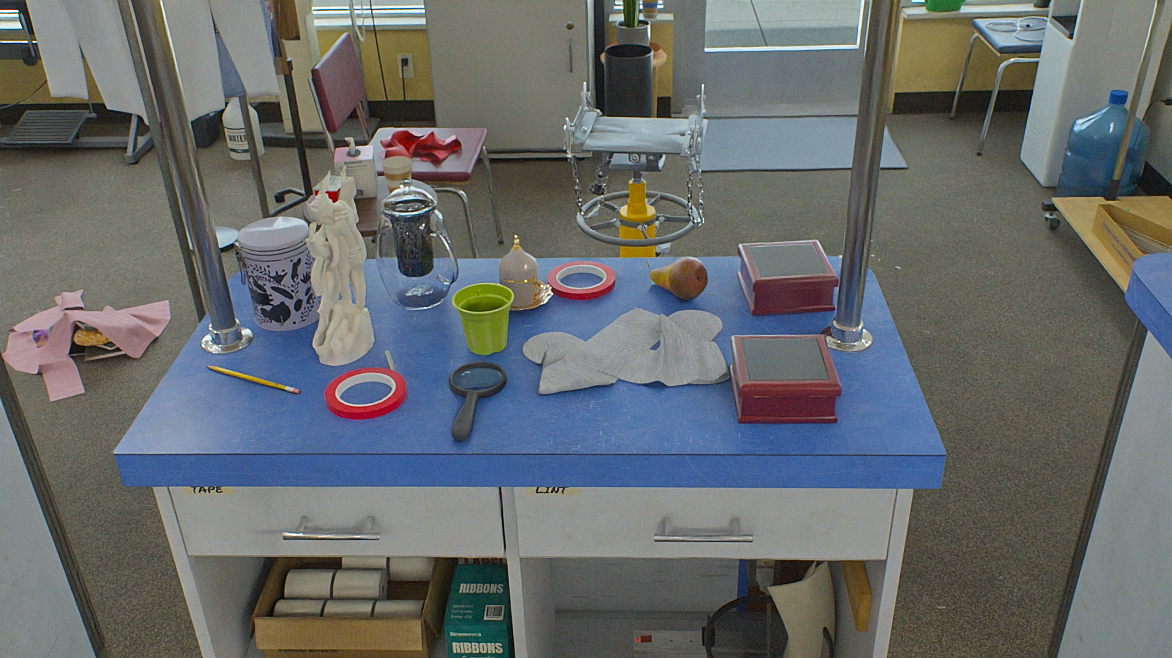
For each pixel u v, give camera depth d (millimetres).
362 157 3251
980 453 2907
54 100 5246
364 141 4885
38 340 3539
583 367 1623
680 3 4943
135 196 4535
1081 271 3744
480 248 4035
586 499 1526
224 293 1676
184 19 2975
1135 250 3402
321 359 1667
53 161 4891
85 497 2863
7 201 4524
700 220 3002
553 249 4010
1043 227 4039
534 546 1575
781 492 1504
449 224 4220
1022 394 3133
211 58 3033
